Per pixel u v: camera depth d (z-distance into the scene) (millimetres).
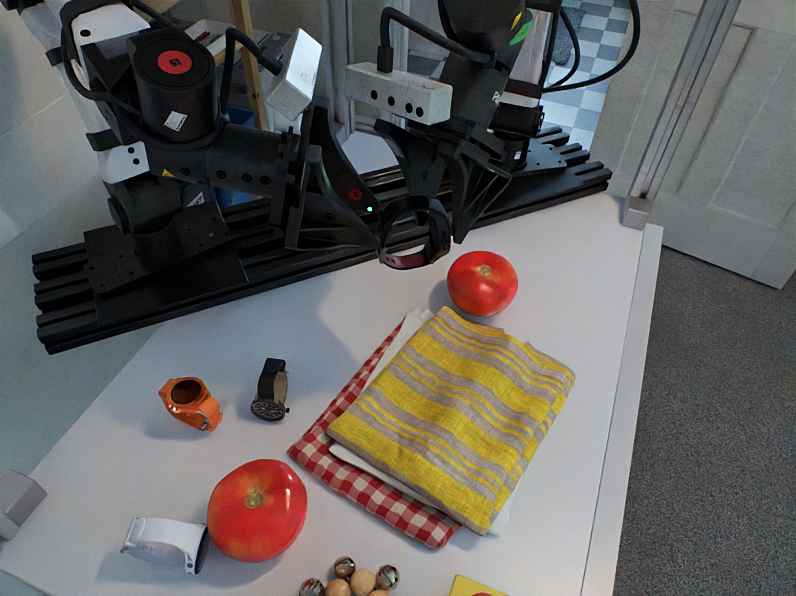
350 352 795
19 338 941
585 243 959
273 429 713
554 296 877
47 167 895
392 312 845
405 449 651
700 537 1531
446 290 878
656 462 1672
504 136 957
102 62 492
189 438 701
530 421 694
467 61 491
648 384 1852
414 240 927
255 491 586
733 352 1950
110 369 1174
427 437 665
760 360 1931
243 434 707
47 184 904
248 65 2014
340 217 524
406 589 596
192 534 566
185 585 592
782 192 1931
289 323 825
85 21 506
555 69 3261
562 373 738
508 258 929
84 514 636
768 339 1992
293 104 430
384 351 784
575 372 784
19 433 997
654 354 1934
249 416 724
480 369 734
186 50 436
